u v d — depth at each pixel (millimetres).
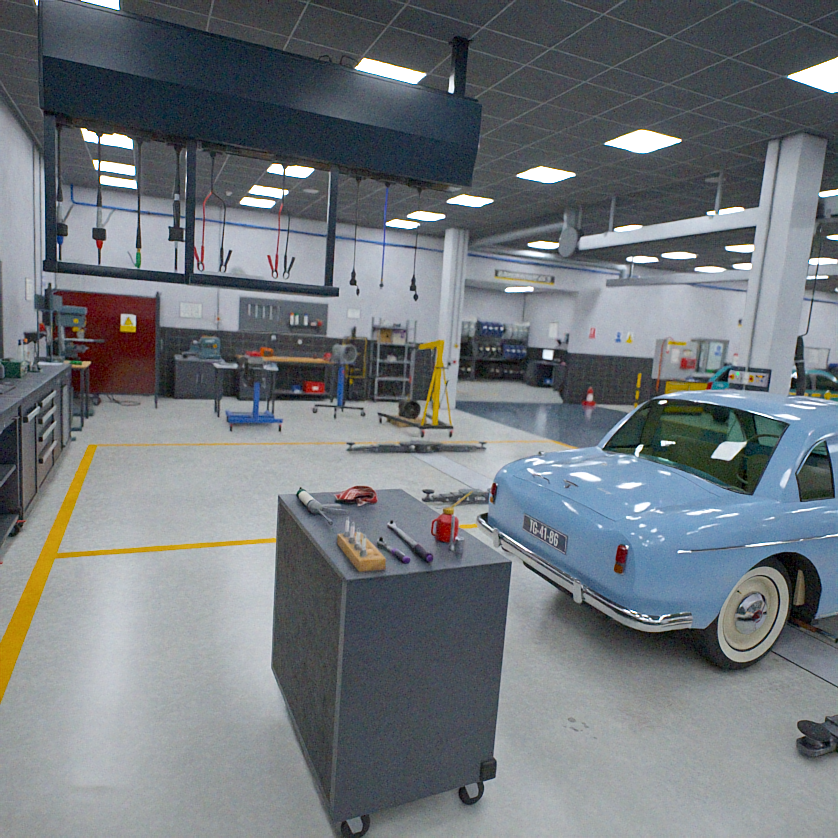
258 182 10051
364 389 13866
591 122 6228
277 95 4007
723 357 18879
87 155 9077
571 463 3848
